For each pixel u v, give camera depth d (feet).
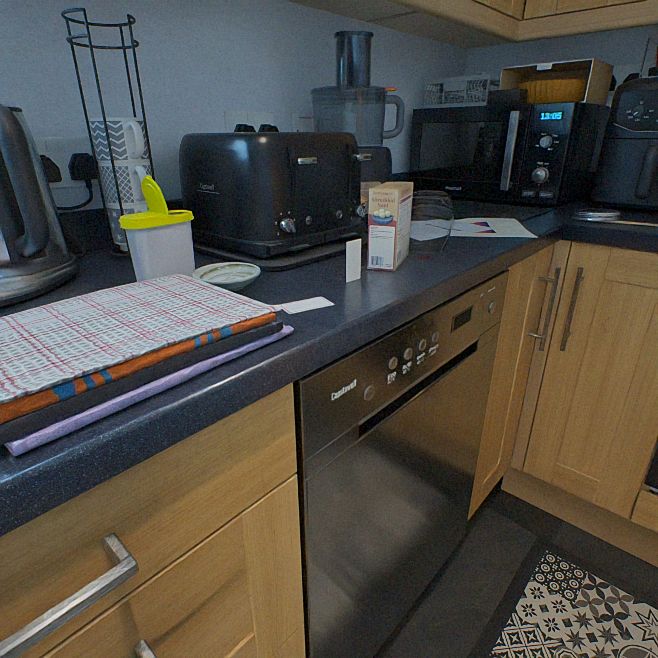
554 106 3.827
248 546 1.688
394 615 3.092
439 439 2.812
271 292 2.019
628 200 3.859
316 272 2.303
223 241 2.627
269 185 2.321
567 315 3.592
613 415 3.726
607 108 4.464
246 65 3.305
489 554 4.155
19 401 1.031
